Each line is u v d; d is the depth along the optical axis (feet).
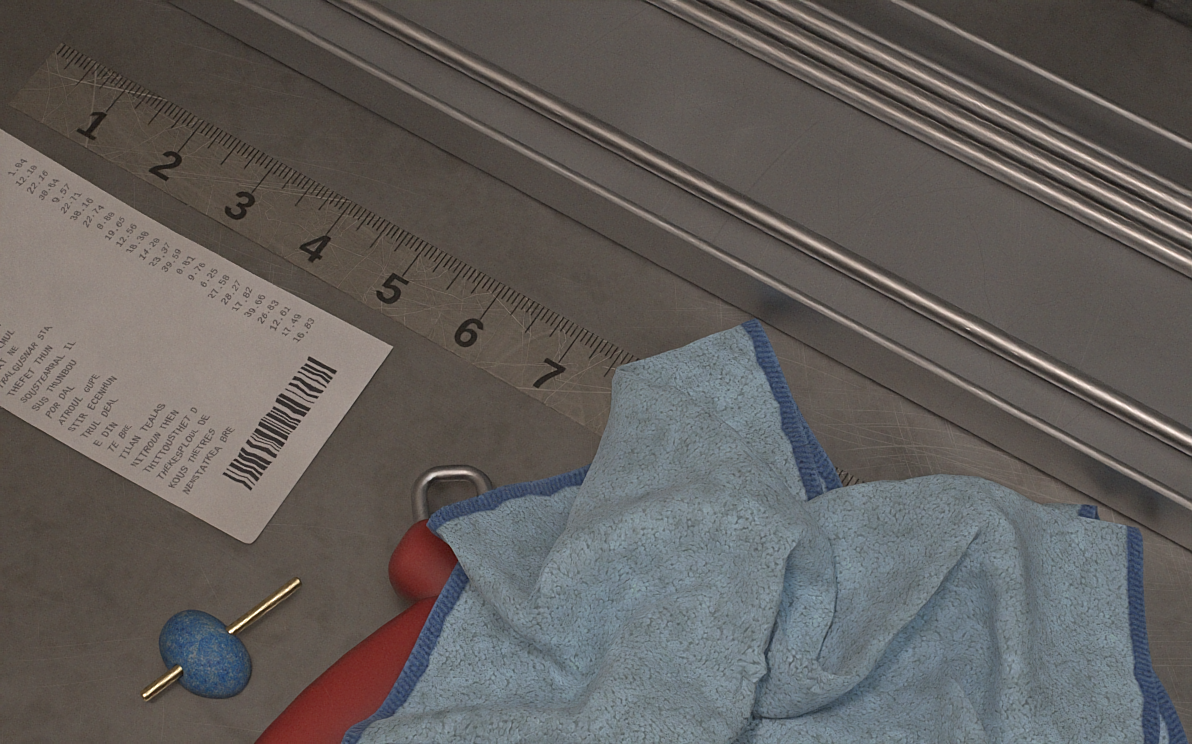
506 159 2.591
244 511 2.477
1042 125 2.616
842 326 2.481
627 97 2.664
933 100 2.629
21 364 2.547
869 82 2.647
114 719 2.391
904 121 2.622
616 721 2.198
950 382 2.451
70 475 2.499
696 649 2.272
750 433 2.481
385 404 2.527
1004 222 2.593
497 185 2.632
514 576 2.335
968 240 2.585
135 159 2.648
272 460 2.500
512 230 2.609
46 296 2.581
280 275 2.591
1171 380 2.515
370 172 2.641
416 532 2.393
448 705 2.316
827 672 2.265
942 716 2.295
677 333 2.556
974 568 2.324
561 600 2.297
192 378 2.540
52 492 2.492
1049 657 2.344
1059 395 2.509
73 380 2.539
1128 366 2.522
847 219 2.598
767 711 2.313
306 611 2.435
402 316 2.565
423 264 2.590
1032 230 2.589
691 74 2.675
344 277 2.585
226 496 2.484
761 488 2.305
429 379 2.538
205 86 2.689
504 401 2.527
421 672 2.326
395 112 2.643
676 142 2.640
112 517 2.479
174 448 2.507
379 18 2.685
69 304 2.576
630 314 2.566
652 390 2.424
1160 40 2.696
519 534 2.386
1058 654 2.355
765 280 2.498
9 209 2.626
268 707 2.394
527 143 2.642
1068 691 2.336
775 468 2.456
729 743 2.230
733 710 2.249
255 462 2.499
